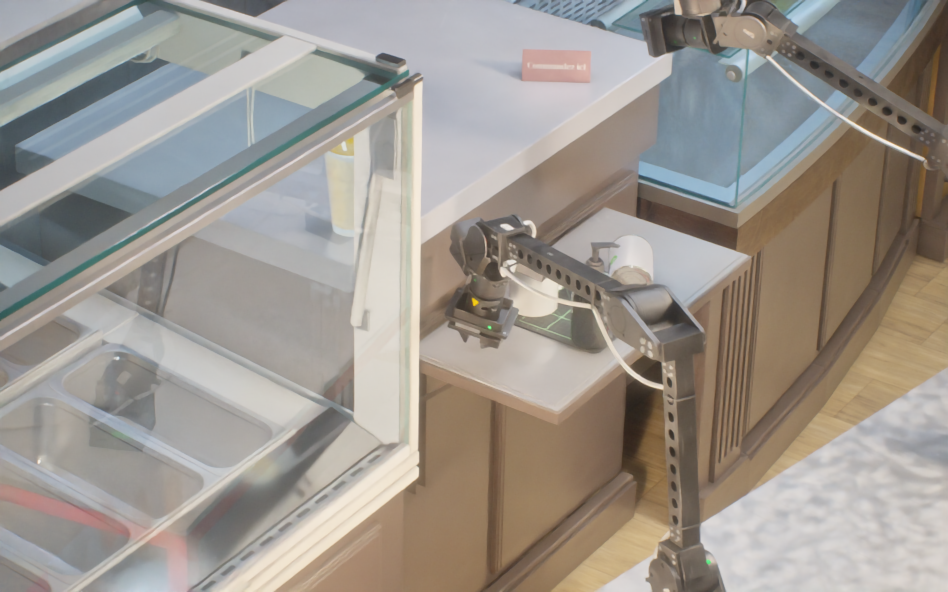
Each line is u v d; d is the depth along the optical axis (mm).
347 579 4123
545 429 4927
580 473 5109
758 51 4232
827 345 5734
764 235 5017
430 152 4439
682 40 4303
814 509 4289
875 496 4325
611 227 4719
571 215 4779
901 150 4195
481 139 4484
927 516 4278
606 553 5224
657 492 5411
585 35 4857
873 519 4268
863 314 5864
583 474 5122
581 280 3902
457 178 4360
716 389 5164
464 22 4896
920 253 6286
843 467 4396
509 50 4794
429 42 4817
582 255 4629
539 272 4008
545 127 4529
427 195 4307
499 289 4170
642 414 5665
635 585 4101
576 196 4714
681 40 4305
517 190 4526
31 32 4879
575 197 4712
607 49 4807
